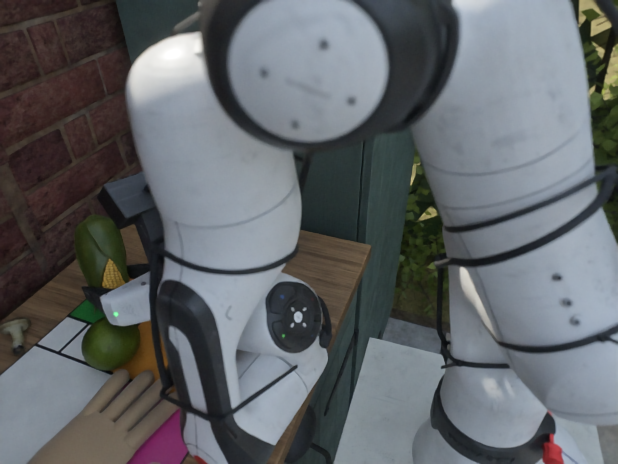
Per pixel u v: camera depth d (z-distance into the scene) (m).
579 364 0.345
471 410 0.512
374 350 0.802
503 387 0.486
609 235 0.359
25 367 0.669
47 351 0.690
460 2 0.249
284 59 0.195
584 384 0.345
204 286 0.359
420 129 0.309
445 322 1.859
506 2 0.246
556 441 0.584
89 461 0.536
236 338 0.390
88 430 0.564
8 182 0.734
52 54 0.760
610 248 0.356
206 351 0.374
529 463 0.543
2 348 0.696
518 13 0.247
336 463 0.653
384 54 0.202
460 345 0.508
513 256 0.313
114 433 0.565
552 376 0.357
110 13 0.852
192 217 0.330
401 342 1.772
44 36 0.741
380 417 0.706
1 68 0.690
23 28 0.713
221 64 0.206
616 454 1.454
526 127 0.277
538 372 0.367
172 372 0.418
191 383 0.409
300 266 0.833
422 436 0.645
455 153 0.301
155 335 0.417
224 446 0.441
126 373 0.629
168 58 0.289
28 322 0.709
